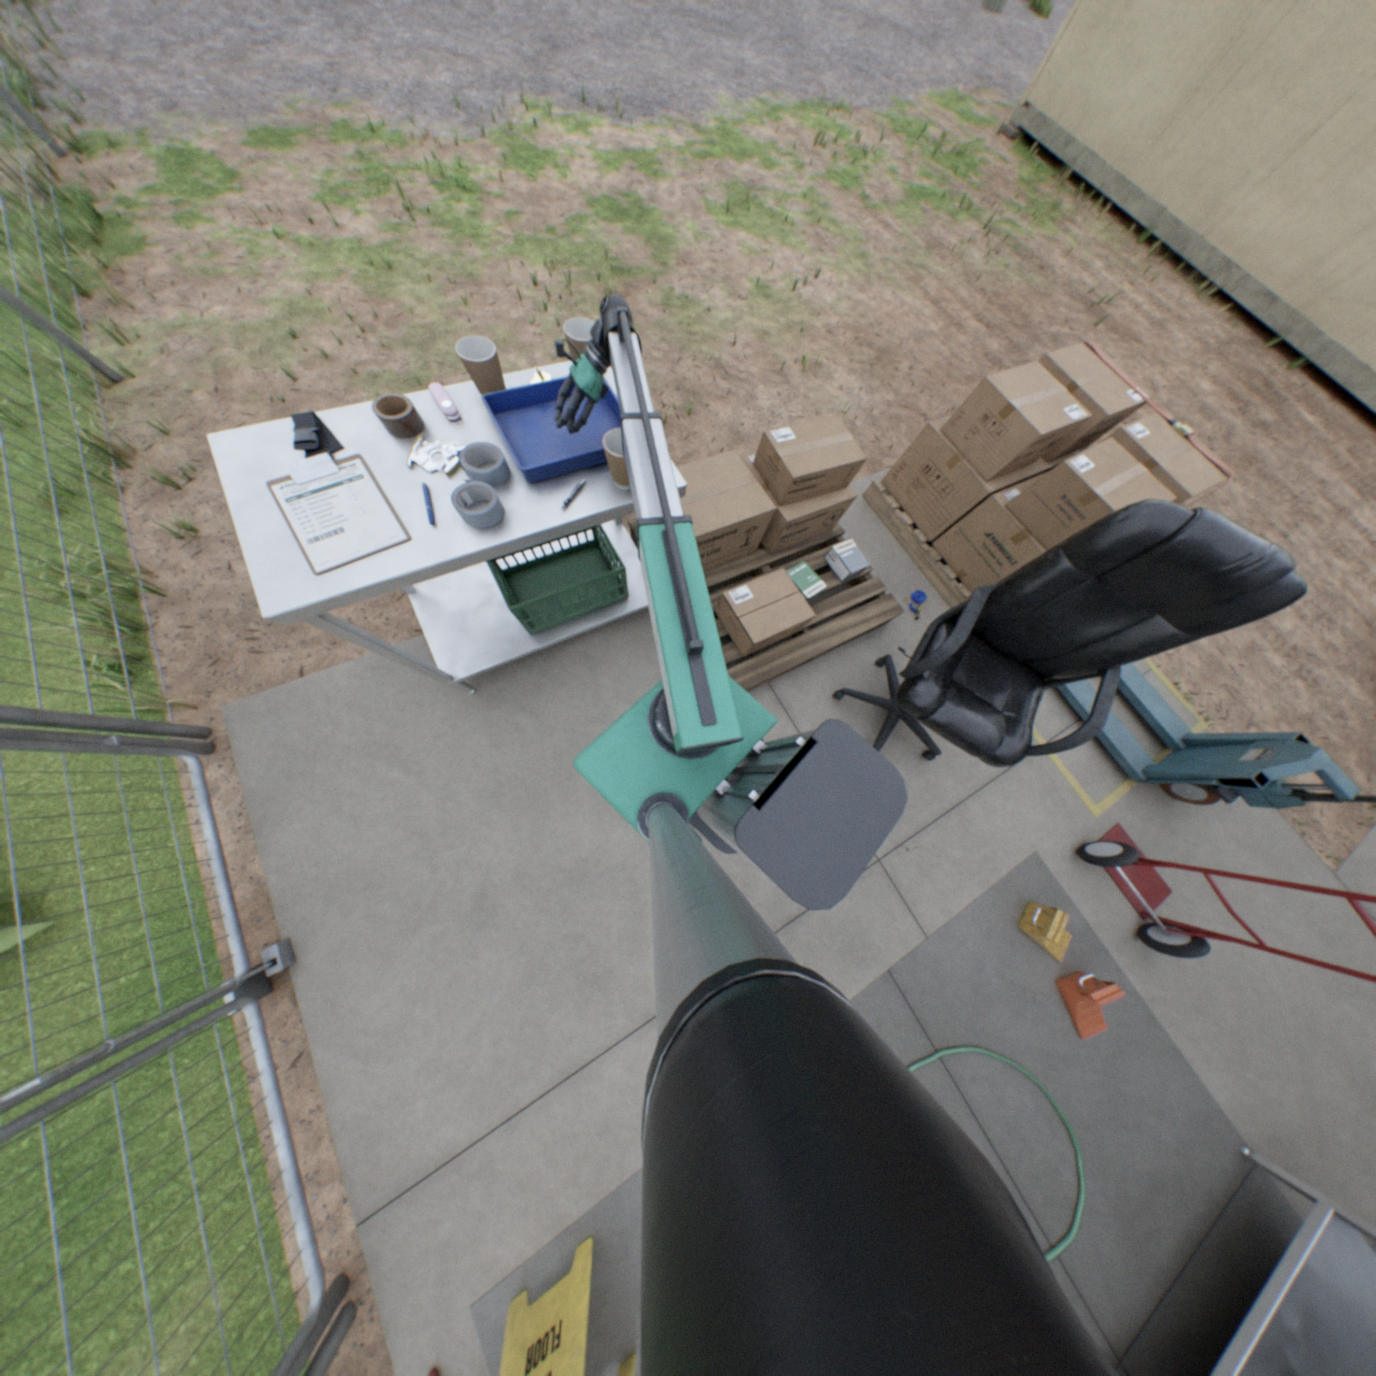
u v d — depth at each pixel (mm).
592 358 744
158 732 1238
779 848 403
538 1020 1250
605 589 1535
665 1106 60
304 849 1312
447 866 1351
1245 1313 1249
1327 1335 1101
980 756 1212
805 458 1440
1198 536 819
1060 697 1913
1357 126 2703
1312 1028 1566
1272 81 2874
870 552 2044
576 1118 1188
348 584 747
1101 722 1088
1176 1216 1306
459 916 1310
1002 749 1183
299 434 810
